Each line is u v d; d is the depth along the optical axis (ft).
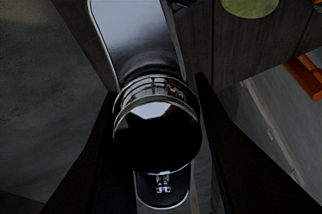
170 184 0.465
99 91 7.541
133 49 0.374
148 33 0.366
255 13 1.427
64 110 7.660
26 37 5.345
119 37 0.367
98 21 0.359
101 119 0.398
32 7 4.896
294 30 1.744
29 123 7.561
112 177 0.372
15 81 6.151
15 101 6.666
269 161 0.302
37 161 9.422
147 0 0.350
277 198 0.274
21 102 6.771
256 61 1.886
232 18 1.434
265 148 7.272
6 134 7.585
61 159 9.938
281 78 5.005
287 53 1.954
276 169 0.294
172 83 0.377
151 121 0.346
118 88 0.394
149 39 0.370
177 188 0.469
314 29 1.823
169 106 0.339
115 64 0.382
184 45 1.470
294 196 0.272
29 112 7.186
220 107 0.368
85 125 8.680
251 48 1.732
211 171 19.689
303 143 5.202
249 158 0.309
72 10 1.058
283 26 1.663
